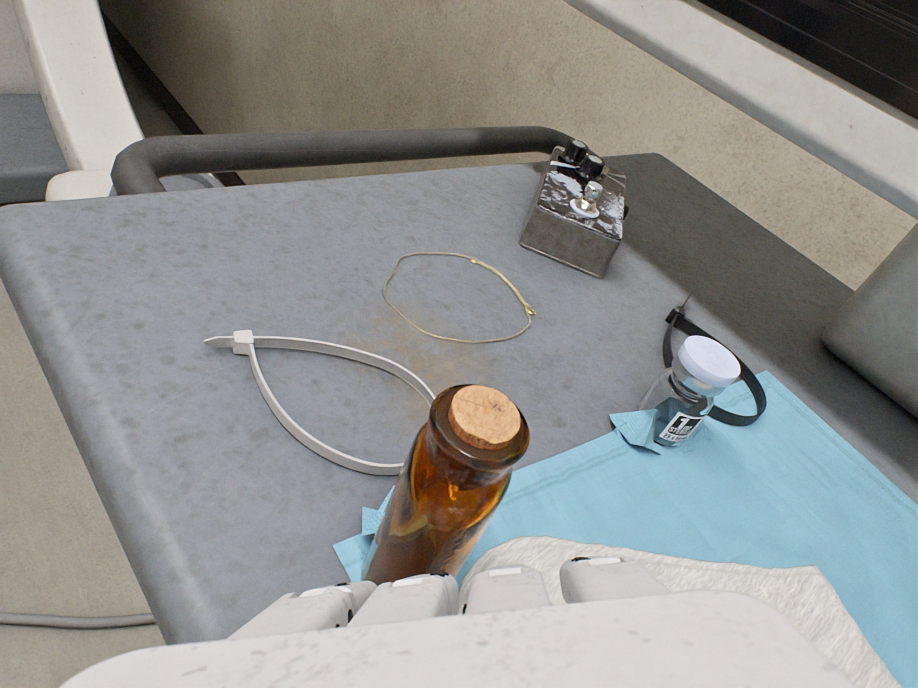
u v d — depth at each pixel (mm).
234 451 236
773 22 299
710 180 830
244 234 331
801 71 297
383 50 1248
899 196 282
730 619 66
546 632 68
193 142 397
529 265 399
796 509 310
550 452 287
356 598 139
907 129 272
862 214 711
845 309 422
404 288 341
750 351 408
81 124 967
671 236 499
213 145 404
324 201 378
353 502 236
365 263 346
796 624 247
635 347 370
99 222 303
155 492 215
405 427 270
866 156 286
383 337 307
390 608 109
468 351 320
